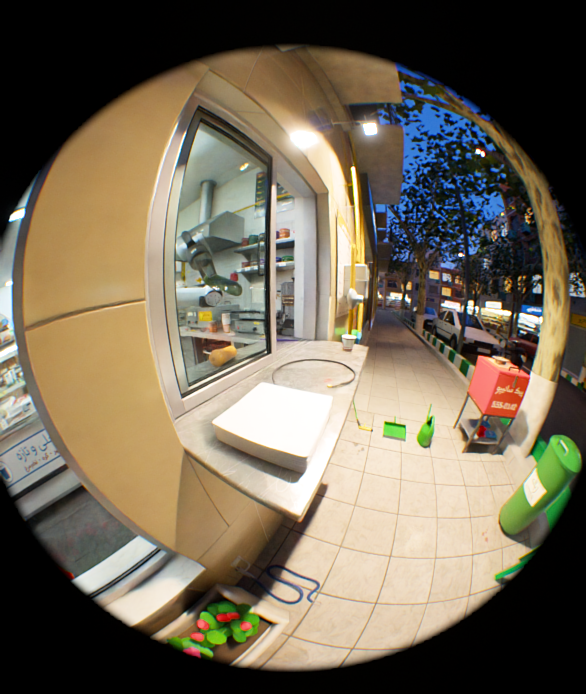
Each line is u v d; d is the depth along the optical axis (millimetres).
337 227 835
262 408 316
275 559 566
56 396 77
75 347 99
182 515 229
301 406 323
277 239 1475
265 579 443
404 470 1083
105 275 116
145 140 63
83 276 92
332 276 868
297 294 957
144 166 91
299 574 470
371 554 539
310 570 499
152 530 161
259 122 228
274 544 657
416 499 813
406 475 1033
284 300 1335
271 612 176
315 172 526
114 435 143
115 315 140
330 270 837
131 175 85
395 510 783
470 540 332
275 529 722
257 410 309
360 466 1199
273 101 168
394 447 1340
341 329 1235
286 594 361
